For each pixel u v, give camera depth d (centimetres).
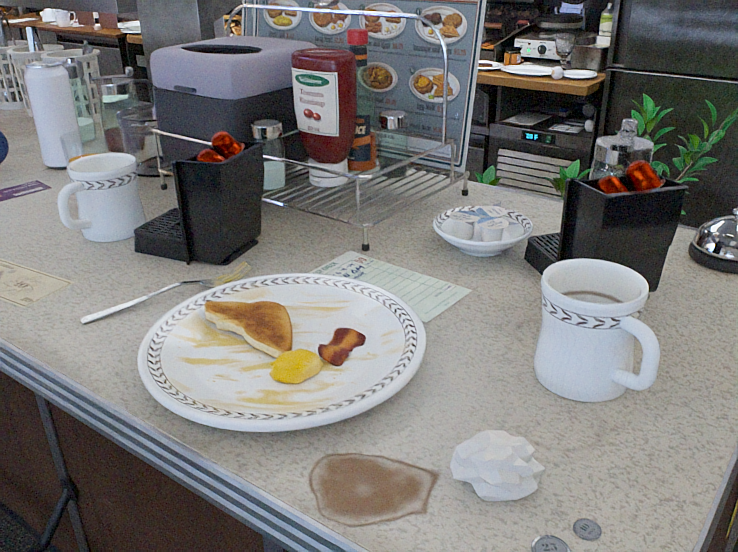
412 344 61.8
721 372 60.7
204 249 81.0
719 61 244.0
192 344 64.2
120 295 75.6
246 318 65.6
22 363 65.8
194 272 80.3
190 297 70.0
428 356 63.9
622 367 56.3
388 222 92.6
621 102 269.5
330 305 70.4
